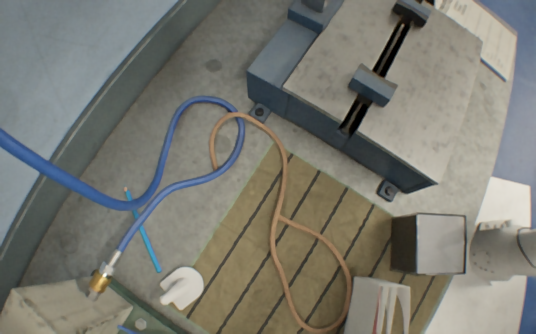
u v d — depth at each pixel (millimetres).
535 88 1544
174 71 571
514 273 527
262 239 500
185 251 496
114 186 521
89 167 529
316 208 511
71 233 502
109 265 377
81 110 459
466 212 508
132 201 332
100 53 424
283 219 498
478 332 624
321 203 513
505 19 1681
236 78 567
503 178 1401
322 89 441
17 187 401
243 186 520
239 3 610
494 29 609
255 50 581
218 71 570
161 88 563
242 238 500
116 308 397
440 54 460
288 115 522
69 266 488
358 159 511
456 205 511
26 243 455
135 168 528
